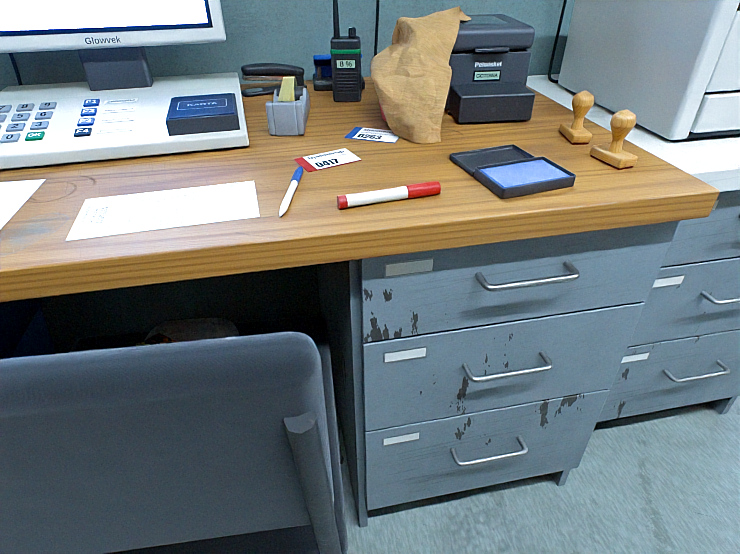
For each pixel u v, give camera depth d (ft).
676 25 2.504
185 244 1.723
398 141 2.552
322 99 3.205
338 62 2.992
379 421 2.589
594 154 2.318
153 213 1.909
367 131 2.670
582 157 2.348
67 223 1.855
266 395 0.883
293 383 0.874
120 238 1.760
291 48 3.534
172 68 3.452
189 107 2.491
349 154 2.396
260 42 3.471
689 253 2.785
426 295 2.148
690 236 2.709
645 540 3.235
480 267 2.119
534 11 3.733
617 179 2.137
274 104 2.530
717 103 2.534
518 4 3.680
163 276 1.734
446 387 2.541
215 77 2.971
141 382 0.838
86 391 0.828
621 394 3.472
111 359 0.857
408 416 2.615
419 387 2.497
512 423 2.853
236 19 3.361
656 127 2.710
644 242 2.233
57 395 0.824
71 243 1.734
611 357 2.682
